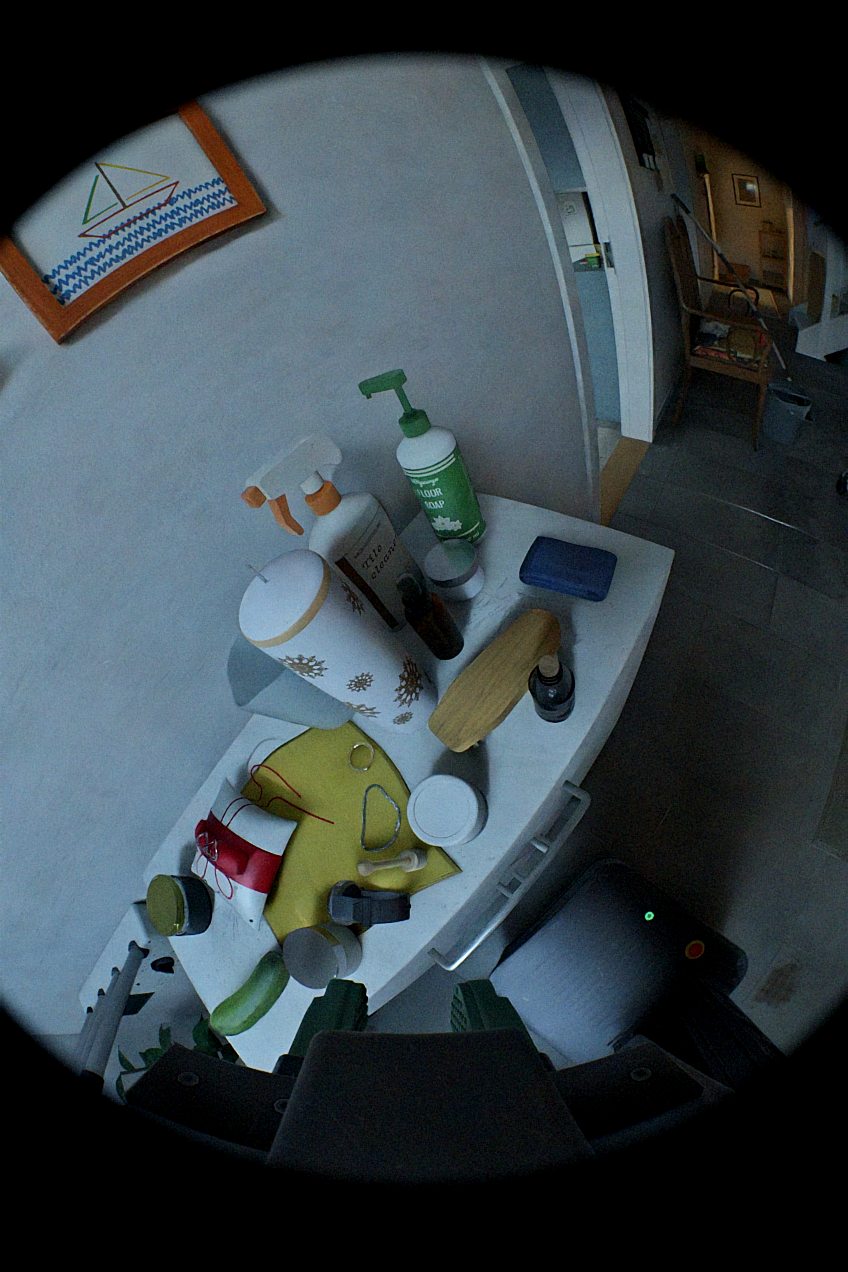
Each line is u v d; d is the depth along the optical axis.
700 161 0.947
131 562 0.306
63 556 0.246
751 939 0.503
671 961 0.459
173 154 0.102
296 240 0.256
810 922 0.425
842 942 0.316
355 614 0.250
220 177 0.151
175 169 0.117
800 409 0.996
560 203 2.326
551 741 0.320
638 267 0.857
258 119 0.120
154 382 0.247
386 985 0.251
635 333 1.131
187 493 0.325
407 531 0.550
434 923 0.265
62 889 0.300
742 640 0.961
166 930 0.278
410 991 0.782
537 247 0.493
